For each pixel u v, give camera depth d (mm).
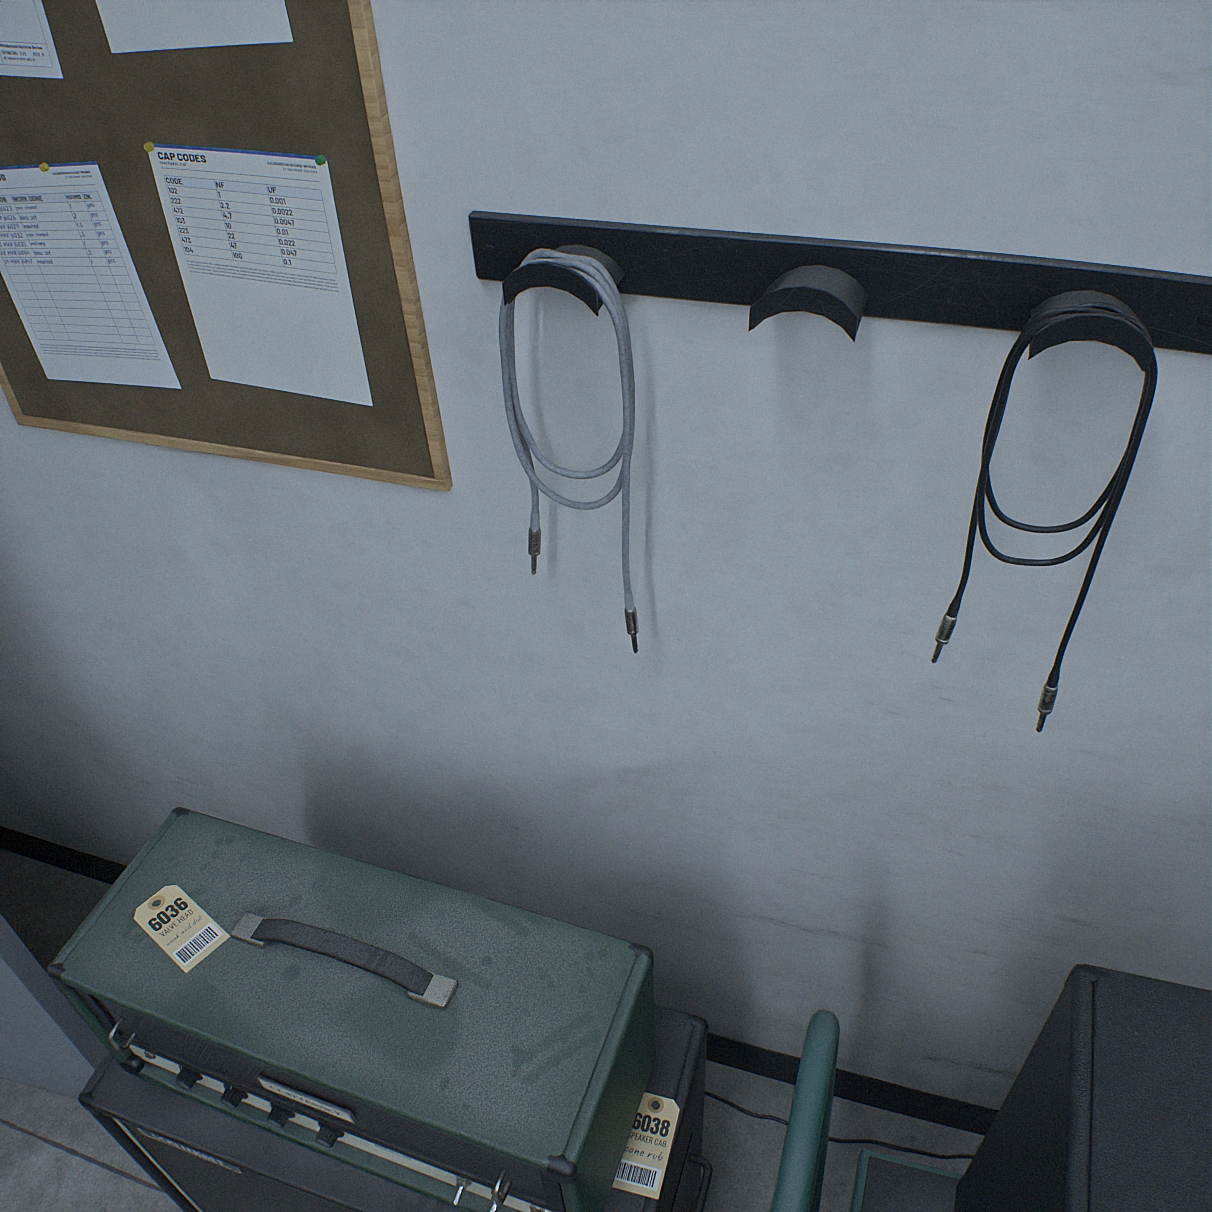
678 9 754
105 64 909
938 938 1391
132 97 924
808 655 1130
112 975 1058
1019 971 1384
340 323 1018
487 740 1418
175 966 1065
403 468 1119
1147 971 1303
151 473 1271
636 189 853
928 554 996
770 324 893
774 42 749
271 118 898
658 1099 1189
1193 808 1102
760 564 1067
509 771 1450
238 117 907
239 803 1752
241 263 1008
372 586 1281
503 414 1044
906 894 1350
